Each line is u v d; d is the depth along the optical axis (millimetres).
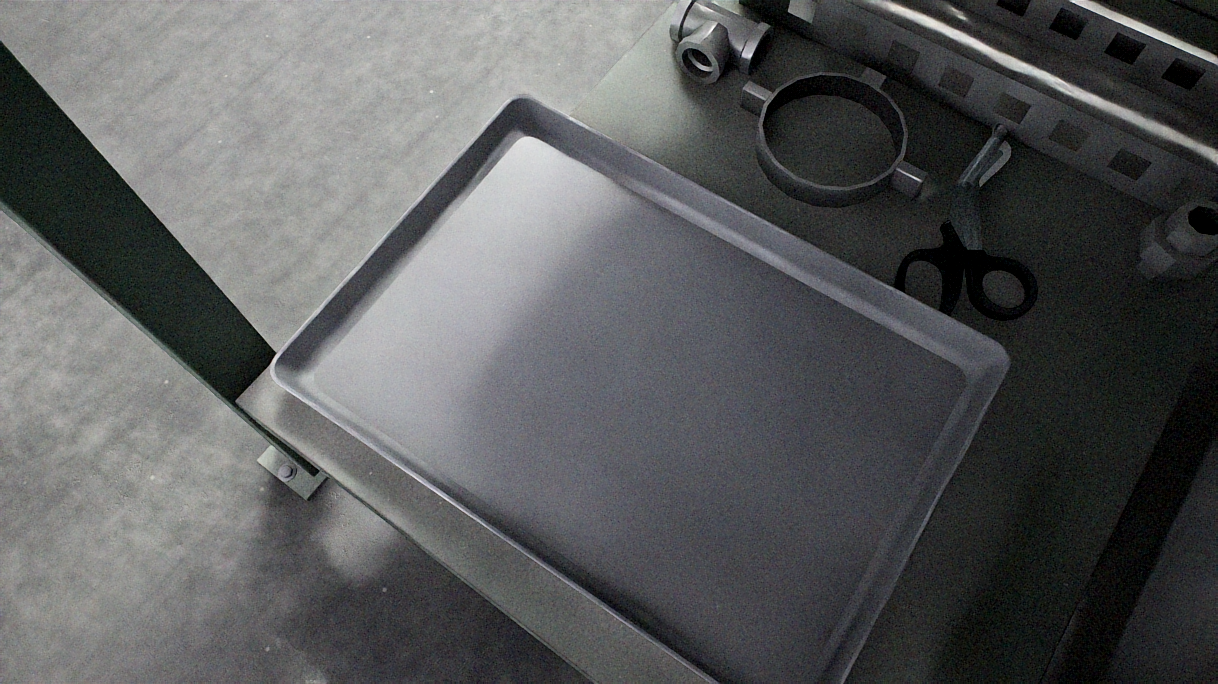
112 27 979
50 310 829
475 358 598
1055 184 654
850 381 586
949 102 682
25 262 852
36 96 367
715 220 635
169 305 494
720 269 624
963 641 519
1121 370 590
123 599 714
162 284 481
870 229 641
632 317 609
